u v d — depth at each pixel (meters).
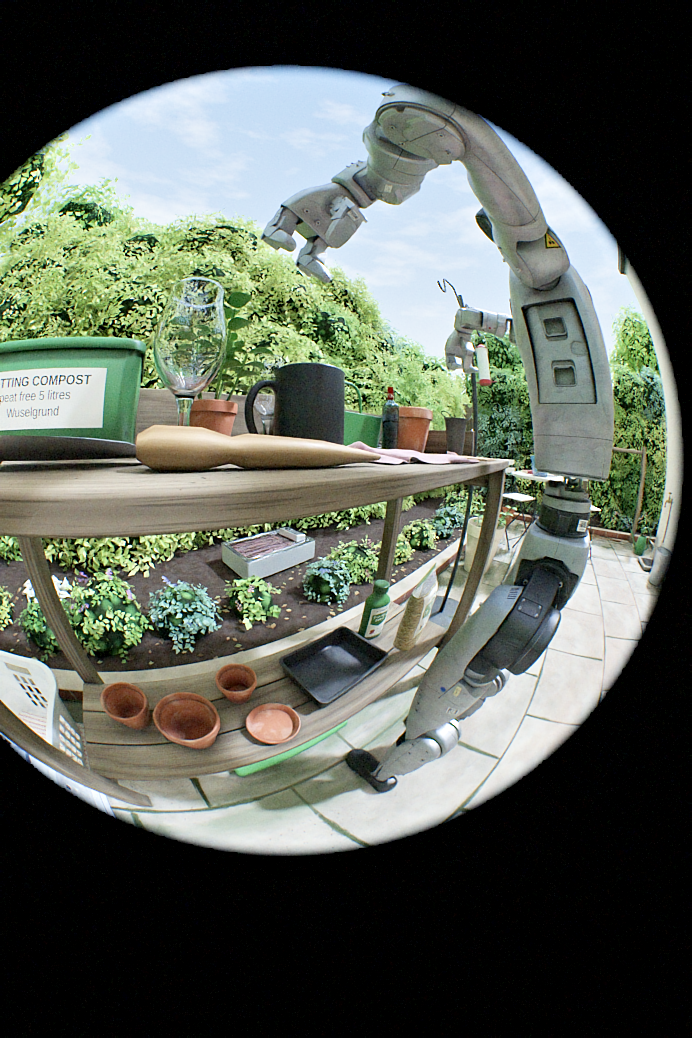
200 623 0.761
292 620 0.956
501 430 2.975
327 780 0.209
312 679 0.464
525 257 0.088
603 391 0.078
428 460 0.276
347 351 2.675
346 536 2.020
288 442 0.167
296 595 1.163
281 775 0.236
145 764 0.127
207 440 0.138
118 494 0.079
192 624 0.737
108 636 0.565
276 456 0.160
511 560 1.276
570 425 0.128
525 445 2.588
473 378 0.807
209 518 0.099
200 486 0.100
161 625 0.720
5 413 0.135
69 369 0.177
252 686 0.377
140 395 0.406
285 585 1.260
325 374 0.236
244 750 0.235
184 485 0.100
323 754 0.313
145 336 1.473
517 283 0.140
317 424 0.238
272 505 0.114
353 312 3.103
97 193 1.545
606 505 1.190
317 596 1.115
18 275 0.702
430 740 0.146
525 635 0.109
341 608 1.039
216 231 1.820
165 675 0.529
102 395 0.204
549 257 0.065
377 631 0.614
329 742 0.359
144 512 0.084
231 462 0.154
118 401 0.216
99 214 1.999
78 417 0.192
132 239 1.603
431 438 0.705
